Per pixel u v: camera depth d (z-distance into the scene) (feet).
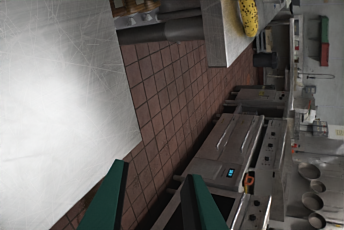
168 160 6.946
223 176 6.505
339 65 16.037
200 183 0.280
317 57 16.511
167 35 1.662
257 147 8.166
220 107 10.859
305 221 7.301
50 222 0.515
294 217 7.567
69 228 3.922
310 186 8.642
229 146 7.708
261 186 6.895
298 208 7.864
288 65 17.221
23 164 0.455
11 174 0.431
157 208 6.592
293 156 10.486
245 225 5.008
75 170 0.581
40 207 0.492
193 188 0.273
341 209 7.294
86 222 0.184
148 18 3.908
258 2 2.349
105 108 0.663
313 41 16.282
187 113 7.845
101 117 0.652
